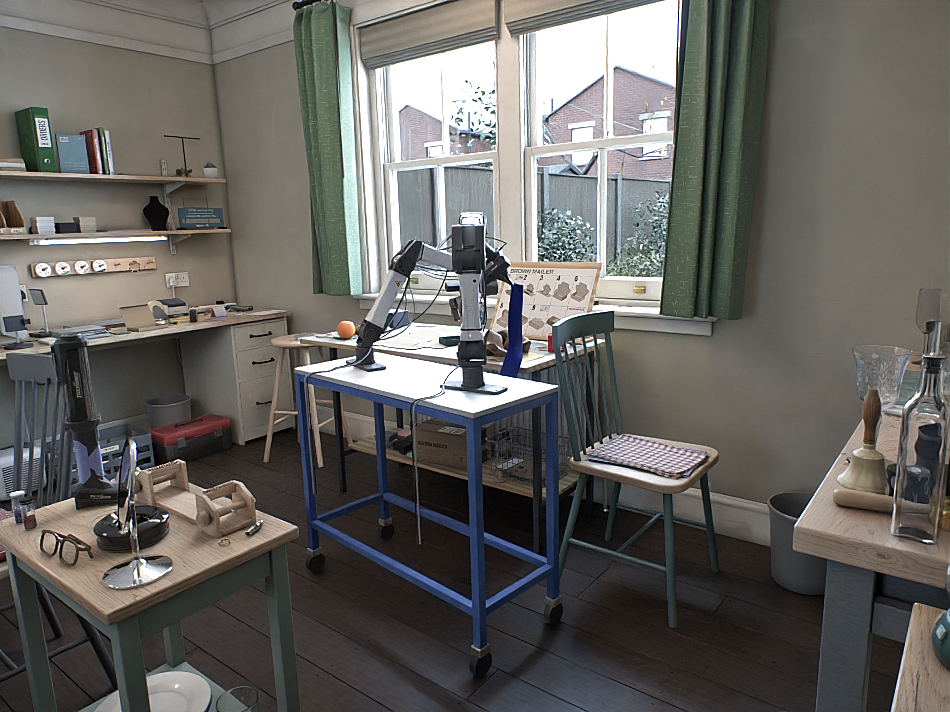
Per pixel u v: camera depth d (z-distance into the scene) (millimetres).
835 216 2197
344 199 3398
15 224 3306
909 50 2002
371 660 1916
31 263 3474
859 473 1053
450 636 2017
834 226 2204
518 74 2922
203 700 1372
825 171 2192
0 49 3279
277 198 3993
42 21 3409
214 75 4171
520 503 2956
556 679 1813
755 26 2108
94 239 3494
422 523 2787
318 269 3616
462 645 1972
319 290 3633
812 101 2181
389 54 3294
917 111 2015
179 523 1238
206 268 4252
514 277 2799
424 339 2784
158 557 1091
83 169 3453
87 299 3707
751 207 2237
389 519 2632
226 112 4160
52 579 1070
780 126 2252
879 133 2083
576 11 2665
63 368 1263
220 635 2057
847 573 944
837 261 2216
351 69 3416
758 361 2428
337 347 2773
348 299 3754
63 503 1347
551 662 1884
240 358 3803
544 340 2603
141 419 3995
